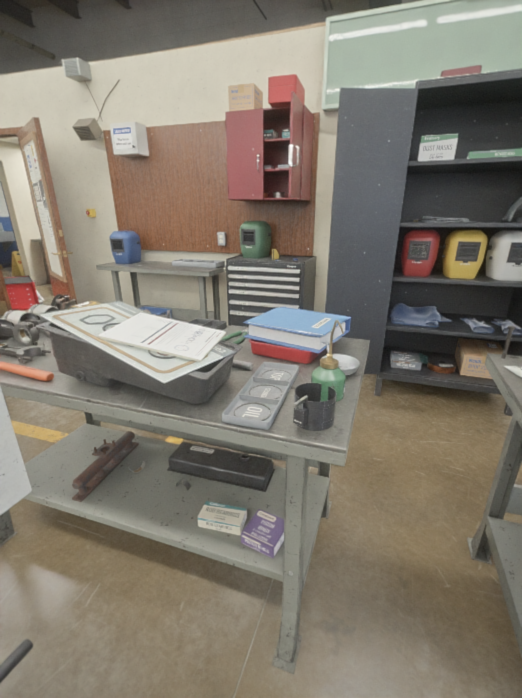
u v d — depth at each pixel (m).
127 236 3.394
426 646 1.162
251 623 1.223
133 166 3.408
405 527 1.593
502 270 2.298
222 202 3.249
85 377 1.003
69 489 1.477
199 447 1.635
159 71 3.090
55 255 3.674
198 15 6.650
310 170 2.873
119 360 0.928
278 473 1.565
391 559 1.447
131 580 1.365
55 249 3.607
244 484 1.486
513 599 1.063
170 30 6.887
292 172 2.405
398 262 2.908
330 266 2.325
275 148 2.911
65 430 2.302
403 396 2.728
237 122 2.656
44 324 0.967
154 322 1.061
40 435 2.251
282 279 2.855
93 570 1.404
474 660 1.128
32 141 3.247
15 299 5.100
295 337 1.183
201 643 1.167
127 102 3.273
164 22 6.874
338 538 1.538
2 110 3.723
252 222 2.981
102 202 3.718
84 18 7.328
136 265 3.390
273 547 1.168
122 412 0.928
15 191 6.324
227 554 1.195
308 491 1.464
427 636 1.189
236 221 3.268
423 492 1.792
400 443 2.171
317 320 1.264
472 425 2.358
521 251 2.232
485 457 2.050
